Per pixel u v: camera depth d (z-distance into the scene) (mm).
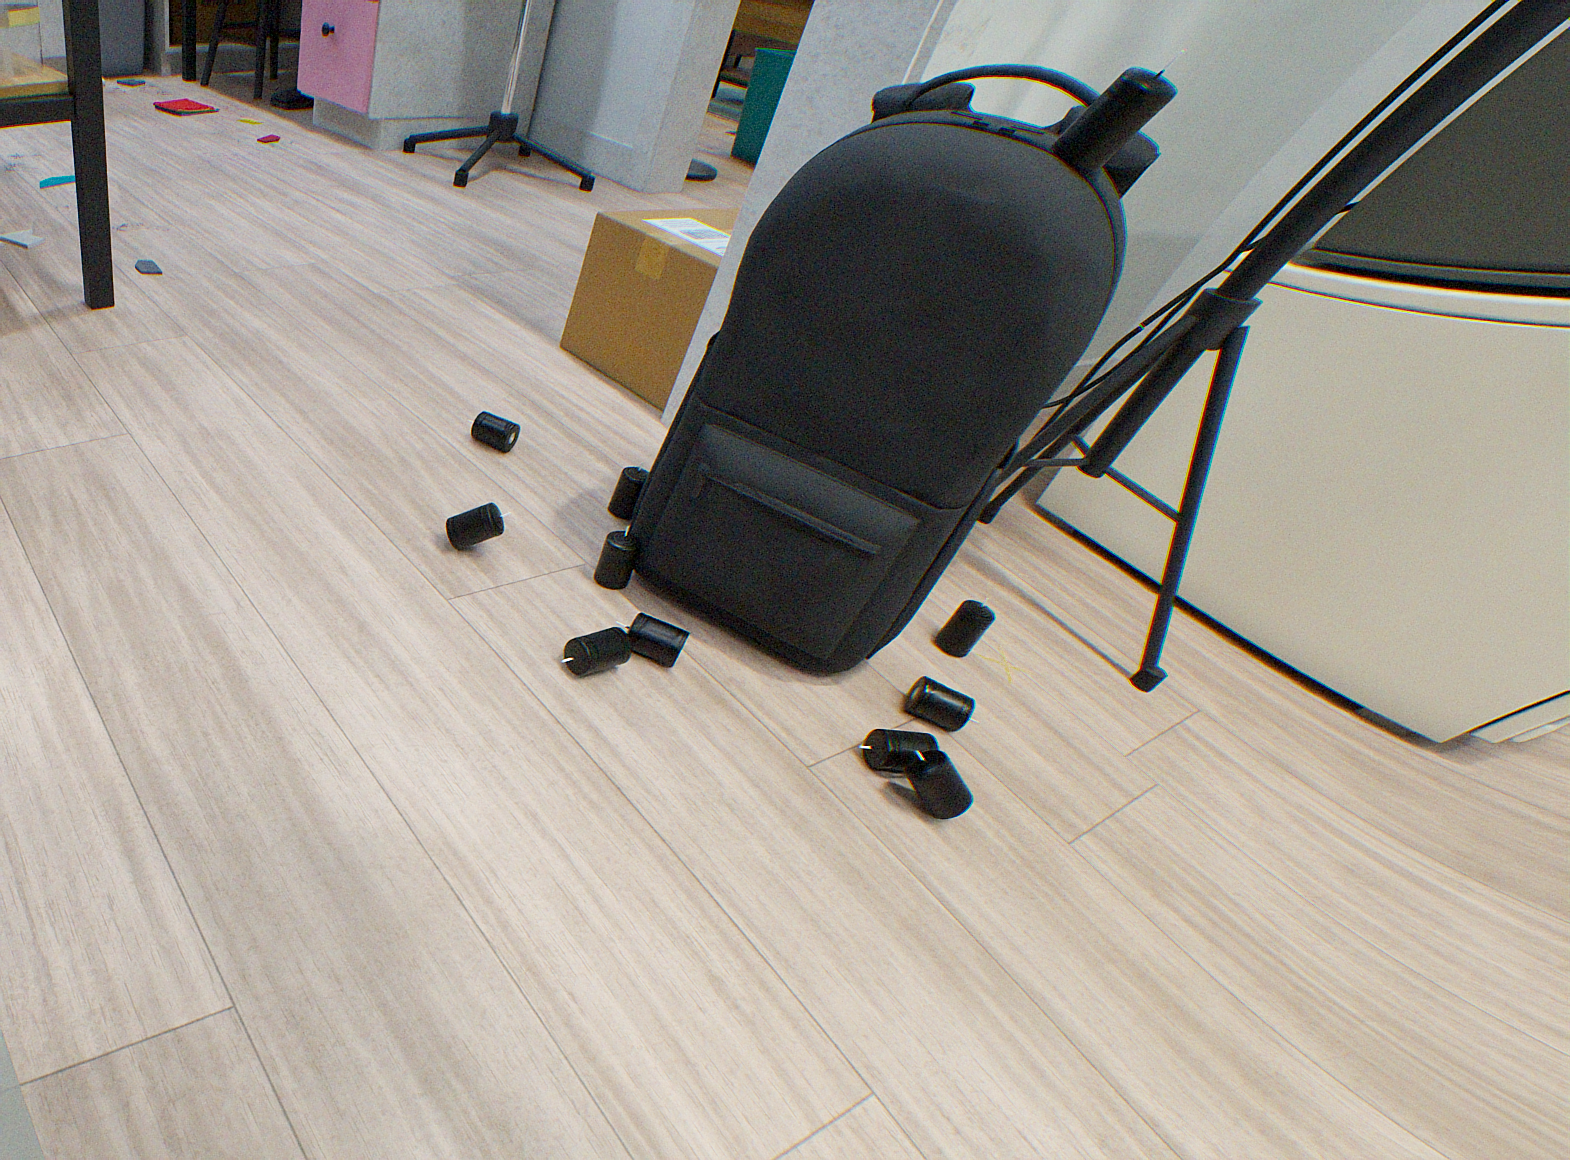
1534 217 599
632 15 1738
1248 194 967
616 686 740
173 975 560
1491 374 621
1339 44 834
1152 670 741
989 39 655
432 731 703
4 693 731
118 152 2004
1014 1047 512
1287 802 653
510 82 1807
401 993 551
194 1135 492
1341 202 535
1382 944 555
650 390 1103
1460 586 657
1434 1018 515
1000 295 507
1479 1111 473
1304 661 754
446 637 781
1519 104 597
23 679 742
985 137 489
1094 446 716
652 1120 493
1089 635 809
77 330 1237
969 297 521
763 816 645
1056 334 494
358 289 1361
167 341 1209
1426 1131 464
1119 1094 486
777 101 2099
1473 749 700
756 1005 540
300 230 1572
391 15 1807
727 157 2286
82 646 770
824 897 595
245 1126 495
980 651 785
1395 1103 475
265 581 833
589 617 803
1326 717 730
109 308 1295
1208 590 815
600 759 684
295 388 1110
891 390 587
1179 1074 492
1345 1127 465
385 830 637
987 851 620
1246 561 777
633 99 1827
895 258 541
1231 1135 464
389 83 1927
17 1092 508
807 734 704
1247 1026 513
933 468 591
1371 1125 466
